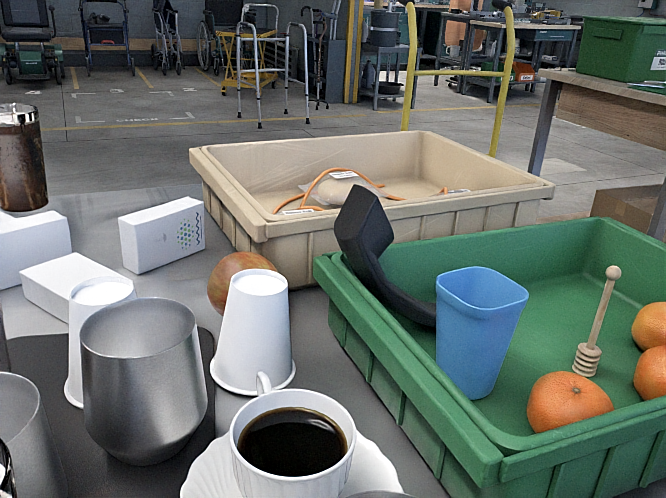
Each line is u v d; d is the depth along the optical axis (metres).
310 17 6.503
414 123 5.318
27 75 5.837
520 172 0.808
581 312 0.638
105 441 0.395
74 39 7.025
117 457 0.412
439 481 0.428
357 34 5.732
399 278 0.607
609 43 2.237
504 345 0.470
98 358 0.372
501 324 0.453
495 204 0.737
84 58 7.170
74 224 0.812
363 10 5.767
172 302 0.435
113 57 7.295
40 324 0.586
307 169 0.934
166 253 0.709
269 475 0.333
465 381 0.478
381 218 0.498
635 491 0.430
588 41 2.323
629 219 2.396
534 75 6.566
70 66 7.142
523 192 0.751
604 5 8.181
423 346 0.562
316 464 0.362
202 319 0.609
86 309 0.445
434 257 0.614
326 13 5.621
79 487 0.402
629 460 0.396
